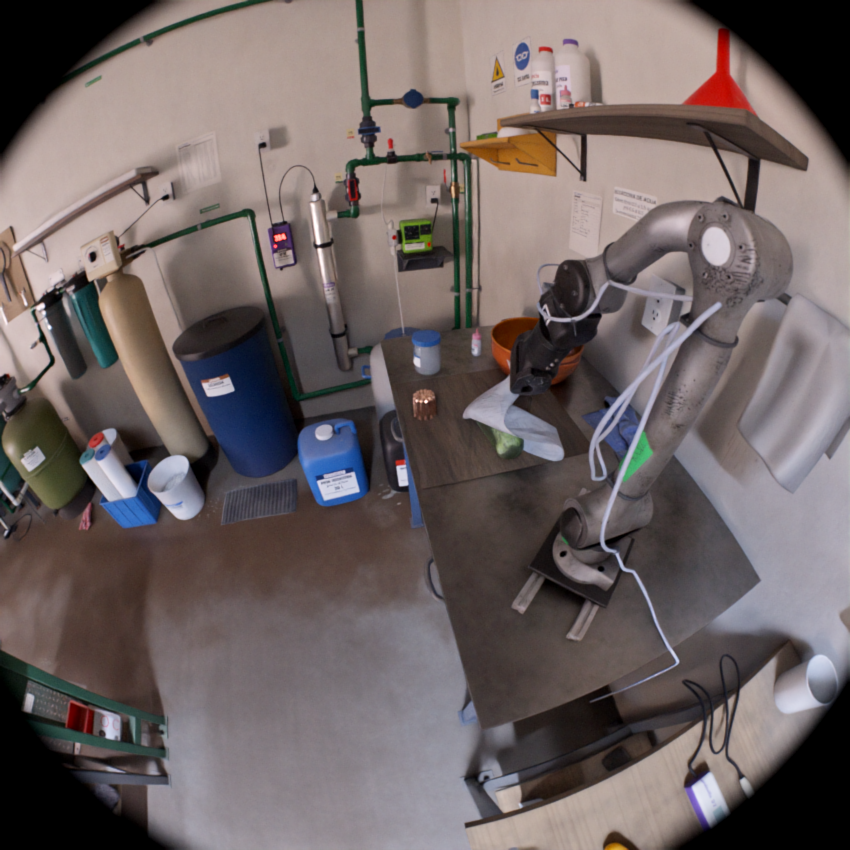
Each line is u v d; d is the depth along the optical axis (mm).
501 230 1348
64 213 888
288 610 1283
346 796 701
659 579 455
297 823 586
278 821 580
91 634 1015
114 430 1762
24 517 1497
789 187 236
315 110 1159
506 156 1095
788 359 292
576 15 416
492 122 1103
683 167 431
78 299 1179
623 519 380
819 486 297
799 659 264
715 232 156
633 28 317
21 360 1339
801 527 329
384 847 540
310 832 564
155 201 1200
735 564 436
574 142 716
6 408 1078
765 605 384
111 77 650
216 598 1299
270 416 1686
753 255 134
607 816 202
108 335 1426
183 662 1039
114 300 1133
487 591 484
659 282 568
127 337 1256
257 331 1462
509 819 230
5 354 1249
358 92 1140
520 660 398
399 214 1584
